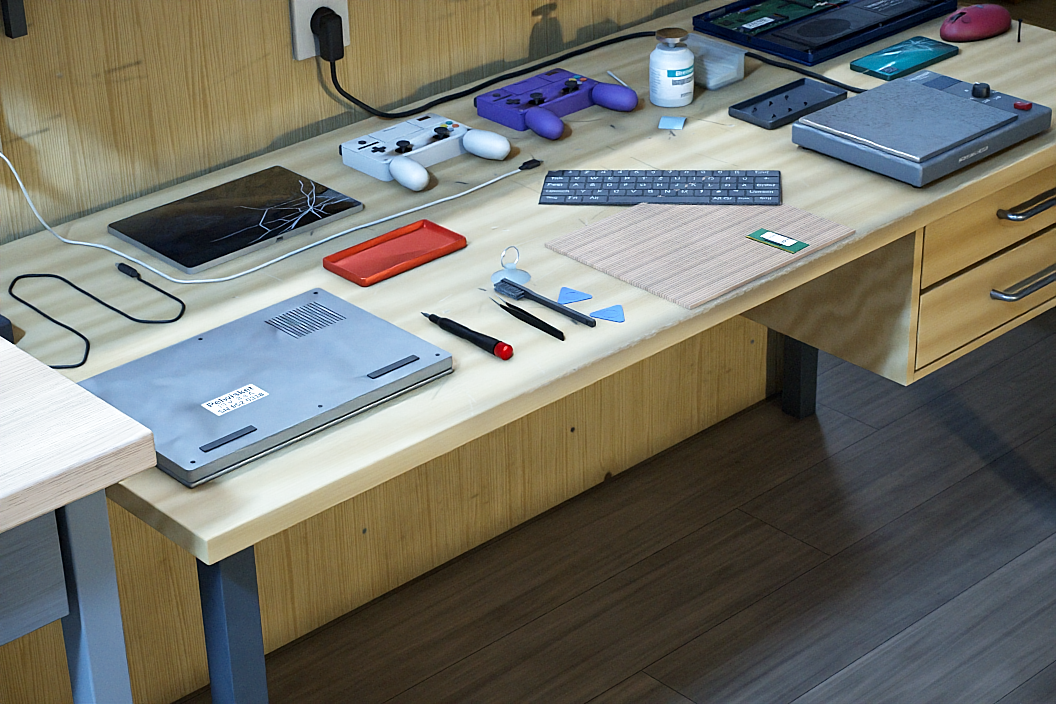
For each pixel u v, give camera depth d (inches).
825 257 95.45
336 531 120.19
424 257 95.01
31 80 97.33
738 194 100.35
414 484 123.23
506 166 104.55
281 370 85.20
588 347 87.93
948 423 140.10
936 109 105.41
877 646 118.89
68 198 100.78
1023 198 107.15
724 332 138.22
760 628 120.65
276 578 118.22
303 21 106.20
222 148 105.94
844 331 107.39
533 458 129.56
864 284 105.31
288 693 116.46
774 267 93.68
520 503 130.12
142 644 113.14
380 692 116.34
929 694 115.00
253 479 79.47
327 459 80.61
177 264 95.22
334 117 110.16
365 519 121.45
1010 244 107.76
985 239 106.03
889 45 117.97
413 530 124.46
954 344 107.28
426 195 101.74
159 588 112.66
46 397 73.85
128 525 109.82
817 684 116.01
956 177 102.06
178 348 87.06
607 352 87.53
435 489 124.58
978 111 105.05
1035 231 108.94
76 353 88.57
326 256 95.02
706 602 123.00
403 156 102.66
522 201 100.86
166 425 81.59
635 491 133.71
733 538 128.78
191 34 102.45
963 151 101.84
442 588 124.90
